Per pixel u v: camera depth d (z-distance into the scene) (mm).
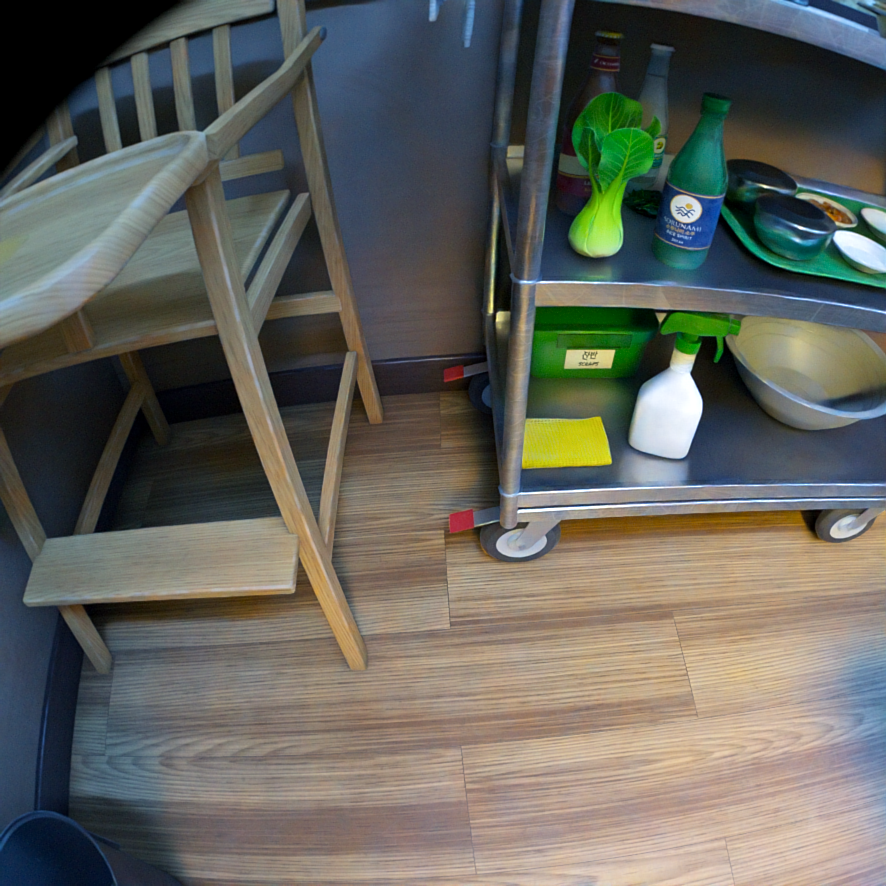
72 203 281
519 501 867
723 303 624
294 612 966
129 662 875
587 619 1023
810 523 1185
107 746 797
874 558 1163
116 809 750
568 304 603
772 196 671
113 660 871
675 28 653
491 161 799
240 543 684
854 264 724
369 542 1049
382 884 777
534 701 943
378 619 979
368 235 915
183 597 651
